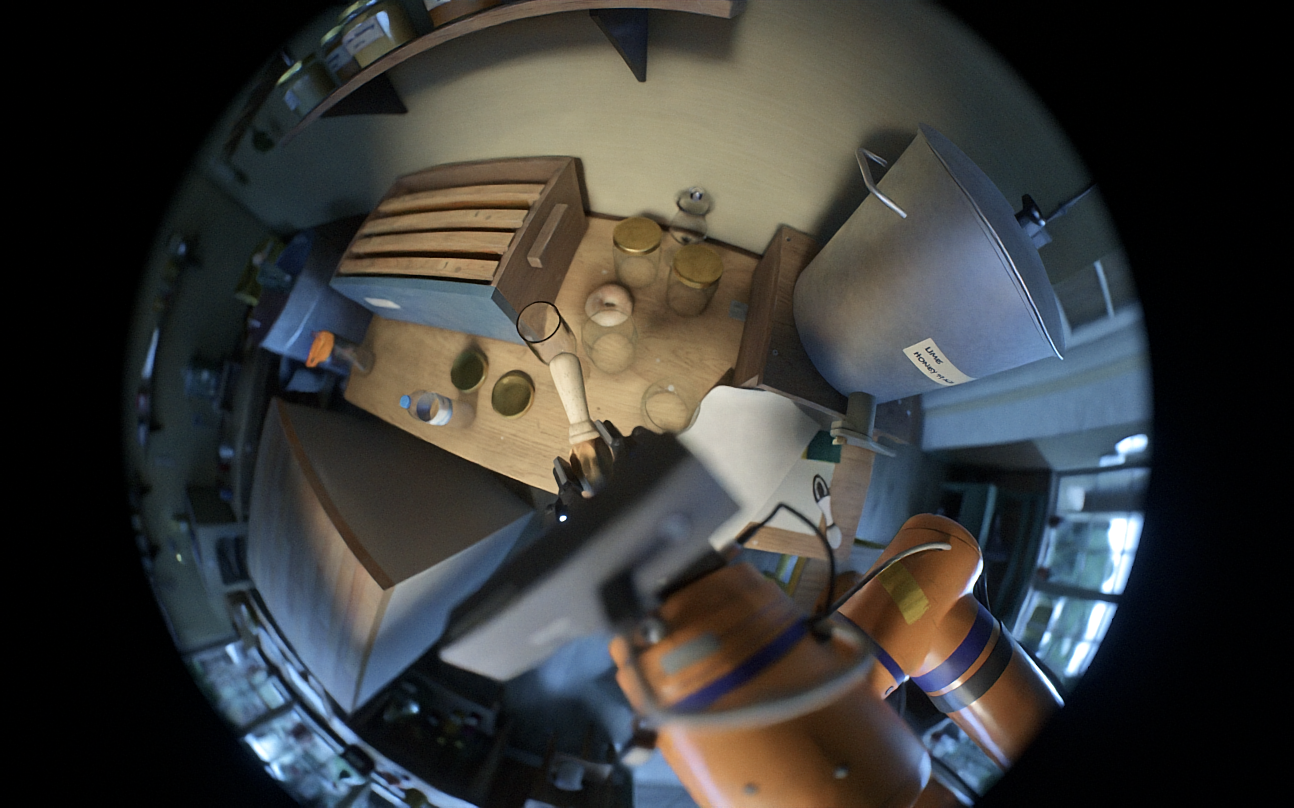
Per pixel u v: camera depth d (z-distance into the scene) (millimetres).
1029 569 434
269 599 296
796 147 273
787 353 368
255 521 333
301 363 912
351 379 519
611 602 67
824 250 295
